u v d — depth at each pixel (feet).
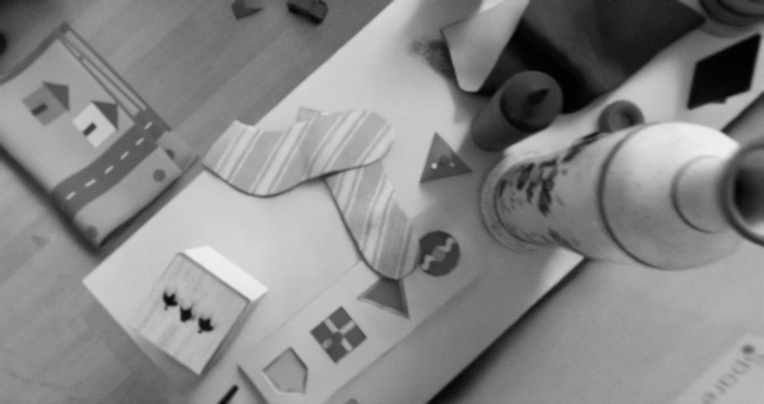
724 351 1.088
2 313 3.891
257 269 1.886
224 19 4.001
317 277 1.884
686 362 1.147
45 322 3.887
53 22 4.001
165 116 3.964
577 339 1.612
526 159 1.700
